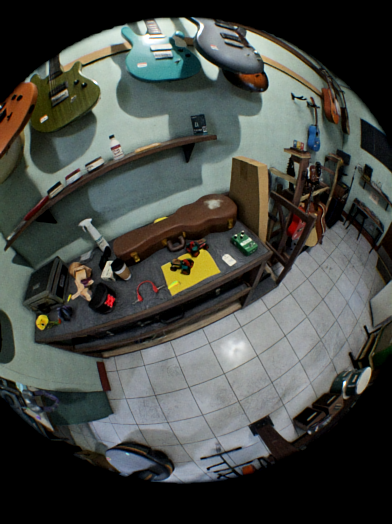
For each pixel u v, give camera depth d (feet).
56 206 1.919
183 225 2.221
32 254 2.165
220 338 3.481
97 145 1.617
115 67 0.680
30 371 0.859
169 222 2.292
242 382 2.493
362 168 2.248
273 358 2.688
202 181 2.767
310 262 4.188
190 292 1.822
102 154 1.756
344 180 4.034
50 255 2.440
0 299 1.008
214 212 2.242
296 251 2.728
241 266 1.918
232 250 2.123
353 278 2.997
